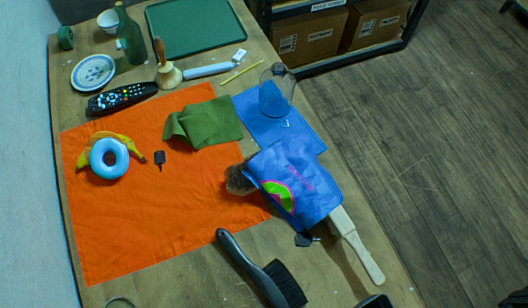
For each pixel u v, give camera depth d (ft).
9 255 1.495
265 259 2.193
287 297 2.002
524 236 5.003
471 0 8.374
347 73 6.665
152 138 2.623
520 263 4.765
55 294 1.797
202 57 3.067
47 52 3.252
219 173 2.494
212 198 2.395
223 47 3.137
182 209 2.346
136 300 2.017
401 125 6.083
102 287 2.042
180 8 3.404
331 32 5.827
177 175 2.474
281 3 4.738
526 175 5.612
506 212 5.231
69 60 3.038
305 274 2.148
